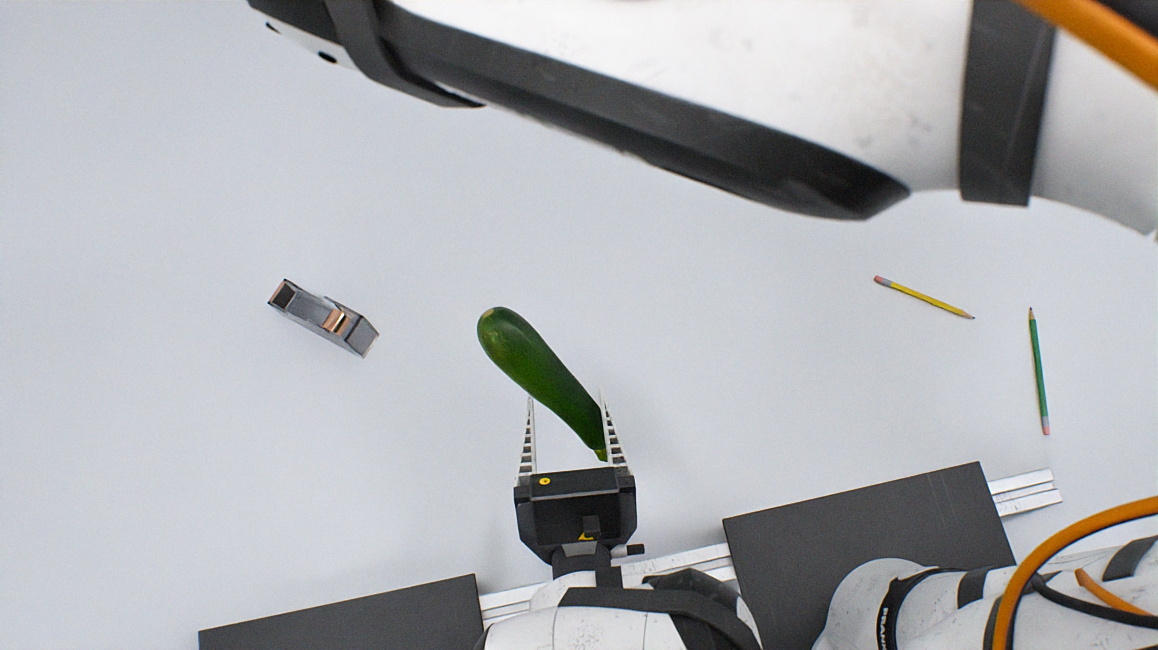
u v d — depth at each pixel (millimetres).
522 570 823
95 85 1041
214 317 924
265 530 840
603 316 919
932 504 796
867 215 185
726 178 184
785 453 862
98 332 920
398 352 907
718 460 860
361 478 858
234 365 904
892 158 164
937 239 947
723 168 180
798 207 185
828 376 891
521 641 439
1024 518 834
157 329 920
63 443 874
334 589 819
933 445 862
